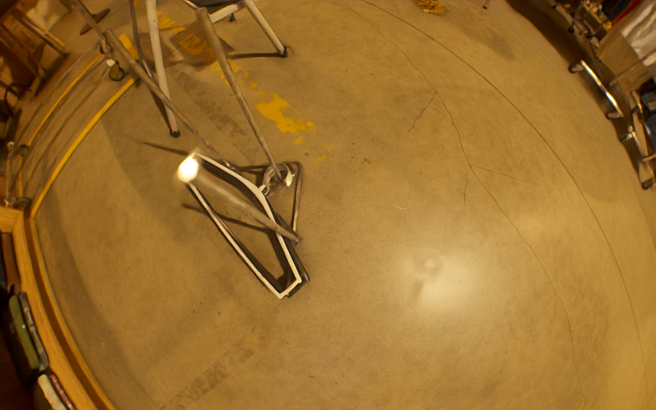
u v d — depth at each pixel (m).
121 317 0.415
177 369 0.399
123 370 0.375
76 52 0.695
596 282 0.479
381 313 0.459
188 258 0.468
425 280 0.479
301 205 0.508
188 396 0.381
